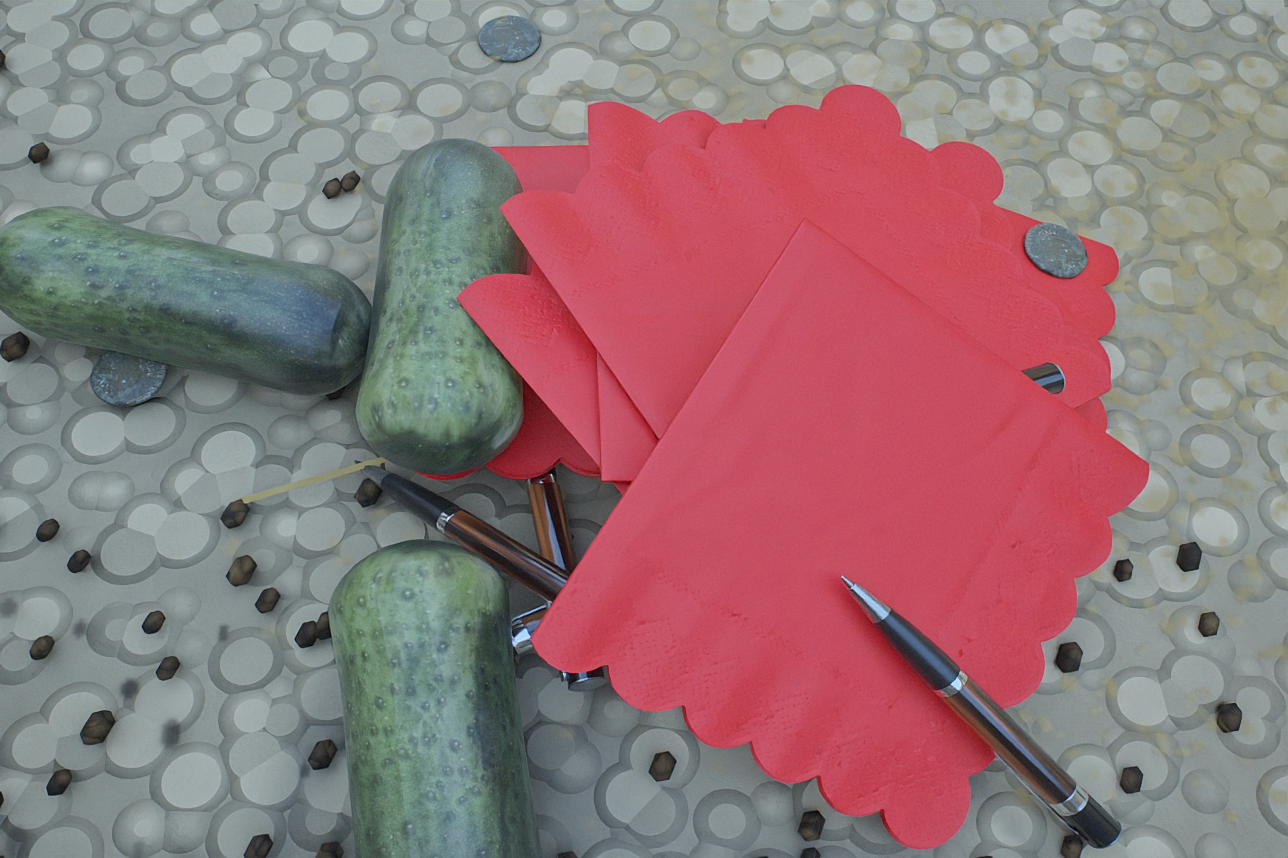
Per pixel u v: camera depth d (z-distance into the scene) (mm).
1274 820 388
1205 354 459
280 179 483
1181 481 436
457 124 496
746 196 415
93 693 397
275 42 512
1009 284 427
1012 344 417
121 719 394
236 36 513
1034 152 496
